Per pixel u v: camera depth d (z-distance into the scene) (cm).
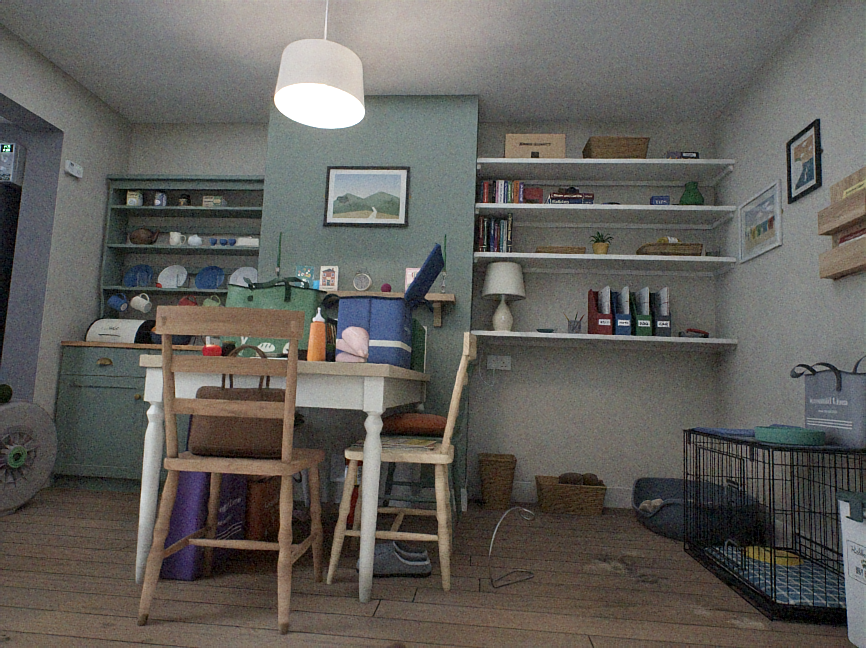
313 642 145.3
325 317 249.5
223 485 200.2
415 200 328.9
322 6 260.3
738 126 316.9
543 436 341.9
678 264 325.8
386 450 196.8
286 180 337.7
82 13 272.9
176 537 187.0
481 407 347.2
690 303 342.2
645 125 356.5
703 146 351.7
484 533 261.2
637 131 356.5
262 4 260.7
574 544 248.9
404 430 257.1
